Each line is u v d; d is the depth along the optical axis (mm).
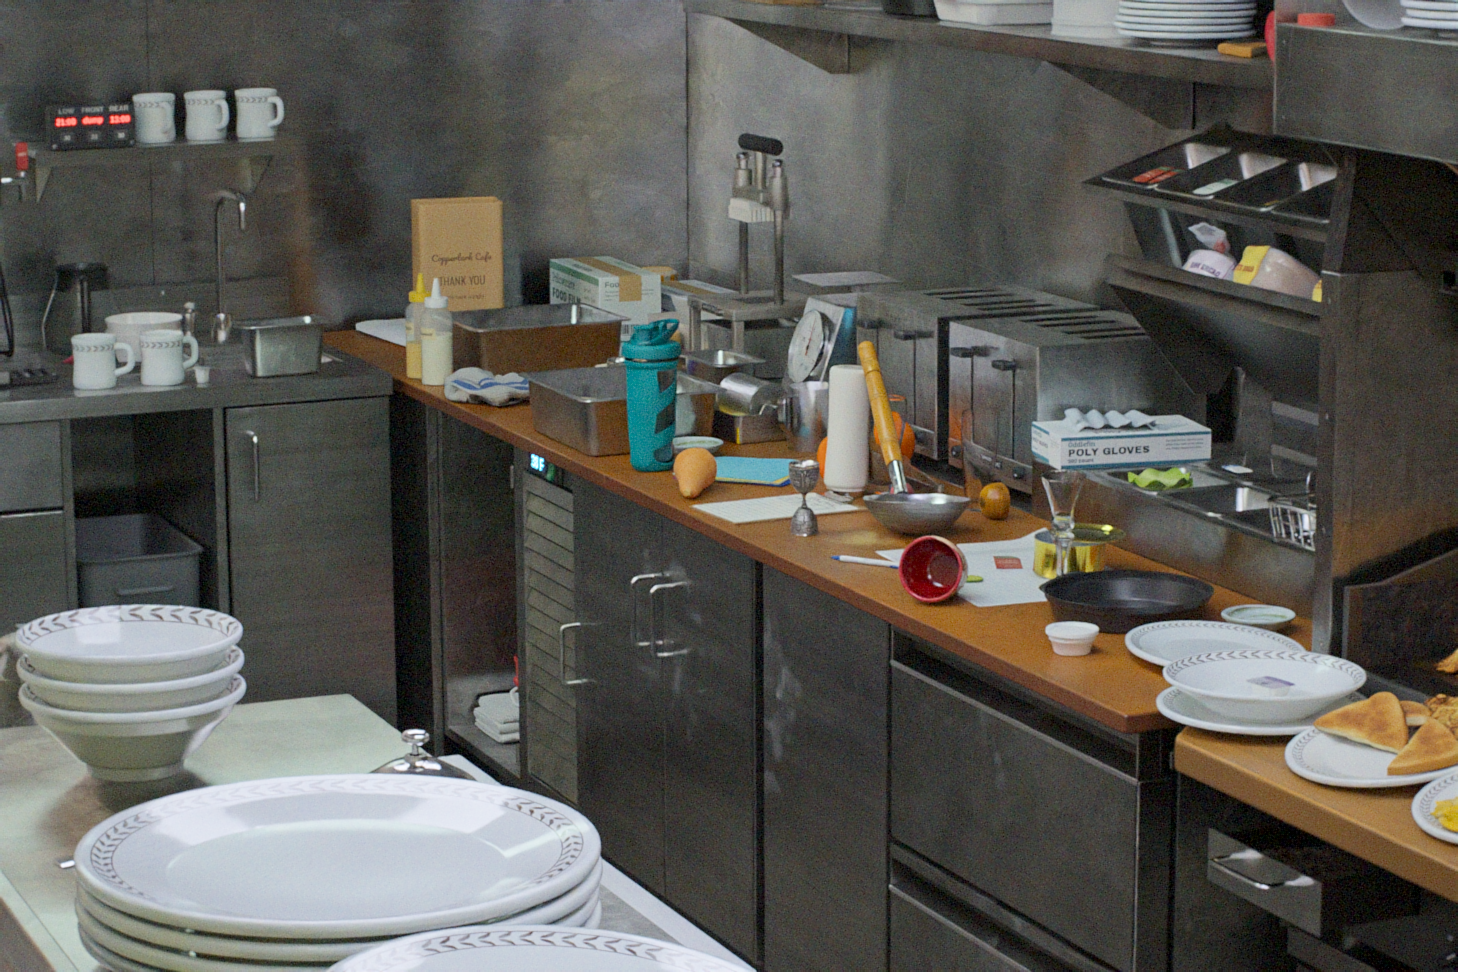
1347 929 4191
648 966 1541
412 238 7008
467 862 1724
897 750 4888
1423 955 4043
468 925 1640
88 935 1672
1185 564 5000
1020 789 4558
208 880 1694
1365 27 4065
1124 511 5150
